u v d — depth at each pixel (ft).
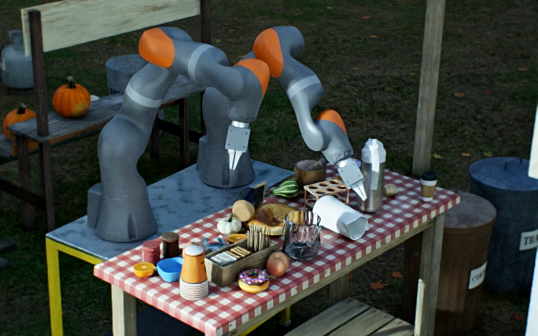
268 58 12.915
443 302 15.712
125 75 22.586
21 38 25.387
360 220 12.657
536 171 6.496
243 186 14.423
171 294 11.254
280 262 11.541
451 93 26.774
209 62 11.326
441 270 15.487
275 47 12.910
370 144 13.006
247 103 11.158
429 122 21.302
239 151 11.387
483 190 16.706
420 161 21.628
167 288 11.371
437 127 24.416
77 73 27.584
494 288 17.239
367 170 13.029
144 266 11.603
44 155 18.014
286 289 11.434
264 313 11.510
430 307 14.363
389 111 25.347
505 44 30.875
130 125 12.503
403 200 13.624
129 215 12.766
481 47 30.658
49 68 27.879
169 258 11.999
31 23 17.143
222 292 11.318
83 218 13.387
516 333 16.232
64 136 19.280
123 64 23.699
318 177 13.674
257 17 33.164
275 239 12.507
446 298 15.670
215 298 11.197
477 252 15.458
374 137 23.755
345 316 15.028
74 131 18.304
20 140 18.352
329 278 12.313
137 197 12.757
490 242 16.944
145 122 12.512
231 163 11.414
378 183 13.095
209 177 14.412
